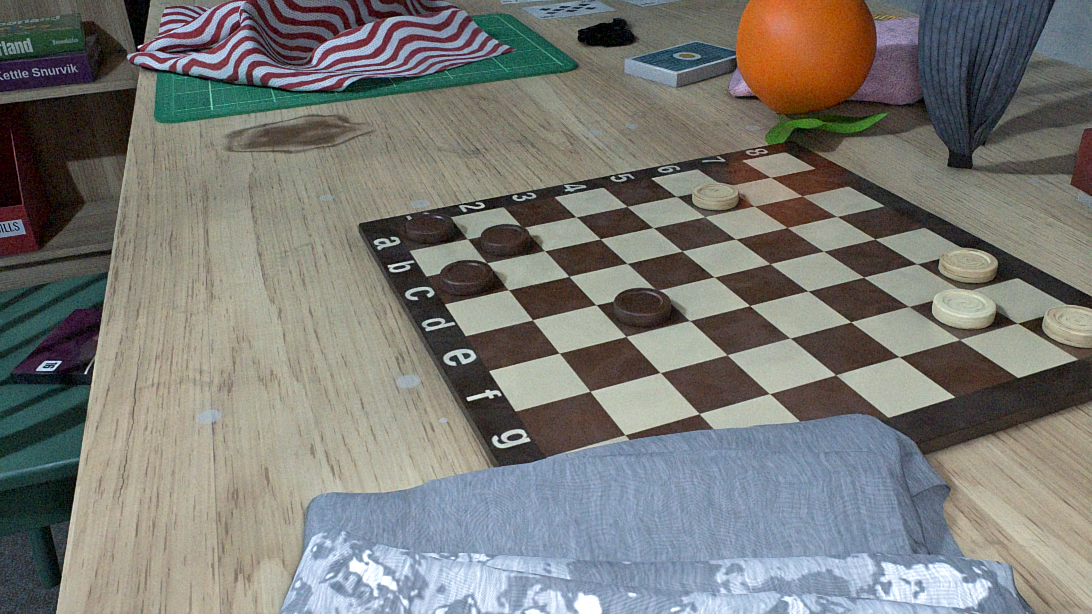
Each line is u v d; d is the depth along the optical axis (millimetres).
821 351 425
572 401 399
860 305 459
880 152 653
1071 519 339
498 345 439
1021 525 337
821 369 413
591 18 1021
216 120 767
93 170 2365
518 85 819
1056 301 455
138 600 322
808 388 401
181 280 525
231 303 500
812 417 383
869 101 748
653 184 598
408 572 281
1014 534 334
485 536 317
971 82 558
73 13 2157
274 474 377
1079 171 562
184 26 927
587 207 571
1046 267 502
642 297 461
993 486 356
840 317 450
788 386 403
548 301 473
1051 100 734
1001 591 293
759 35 659
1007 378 402
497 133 715
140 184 652
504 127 726
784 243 520
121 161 2376
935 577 294
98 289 1185
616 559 310
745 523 319
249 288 514
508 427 385
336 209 602
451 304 474
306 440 396
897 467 350
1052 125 686
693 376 412
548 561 296
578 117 740
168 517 358
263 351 458
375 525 318
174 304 502
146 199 628
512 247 517
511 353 433
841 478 327
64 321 1089
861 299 464
